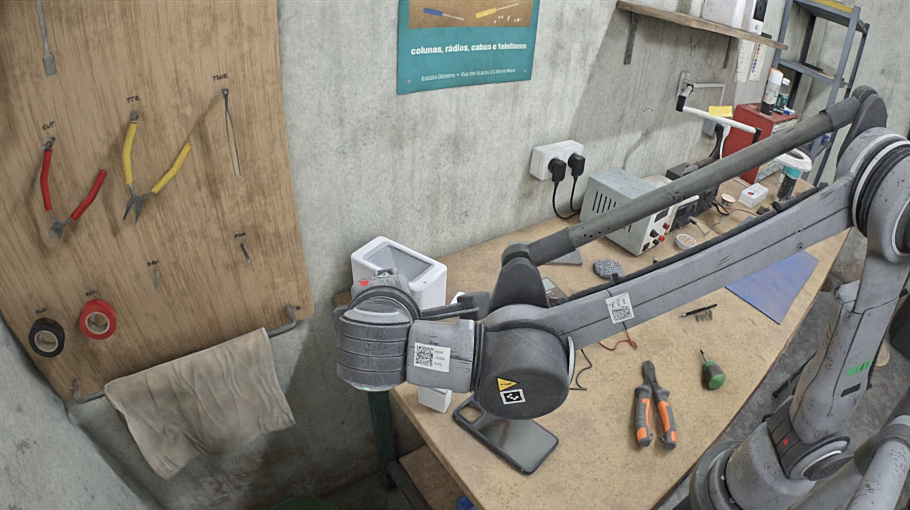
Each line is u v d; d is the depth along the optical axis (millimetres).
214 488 920
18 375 440
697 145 1456
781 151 233
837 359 262
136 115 438
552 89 893
